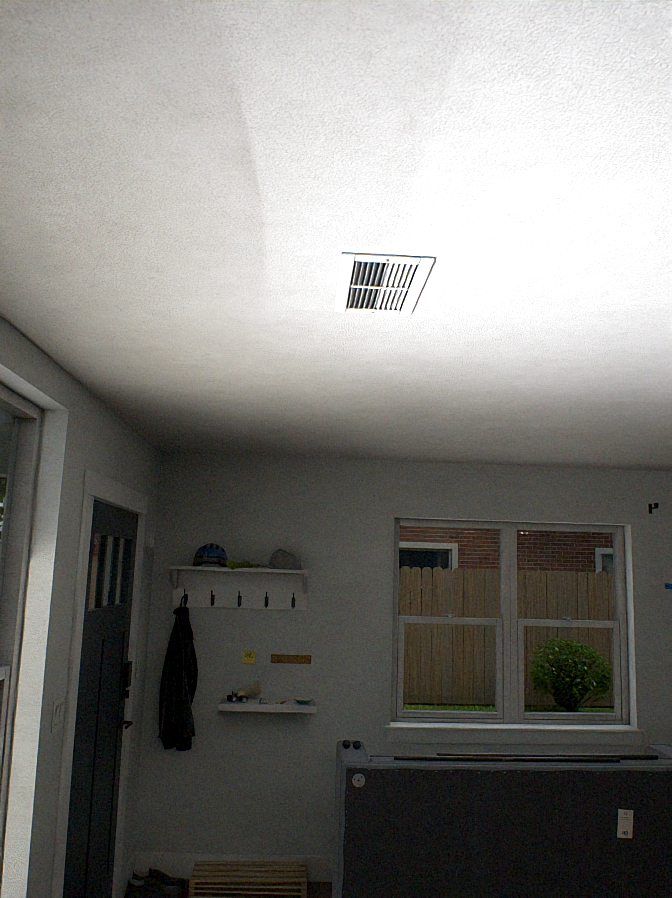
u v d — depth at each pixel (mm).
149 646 4184
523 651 4391
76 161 1219
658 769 3439
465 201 1316
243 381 2660
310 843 4046
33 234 1501
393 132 1114
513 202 1313
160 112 1080
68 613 2722
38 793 2449
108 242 1531
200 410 3183
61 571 2625
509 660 4371
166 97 1044
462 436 3597
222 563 4087
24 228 1474
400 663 4341
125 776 3662
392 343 2160
